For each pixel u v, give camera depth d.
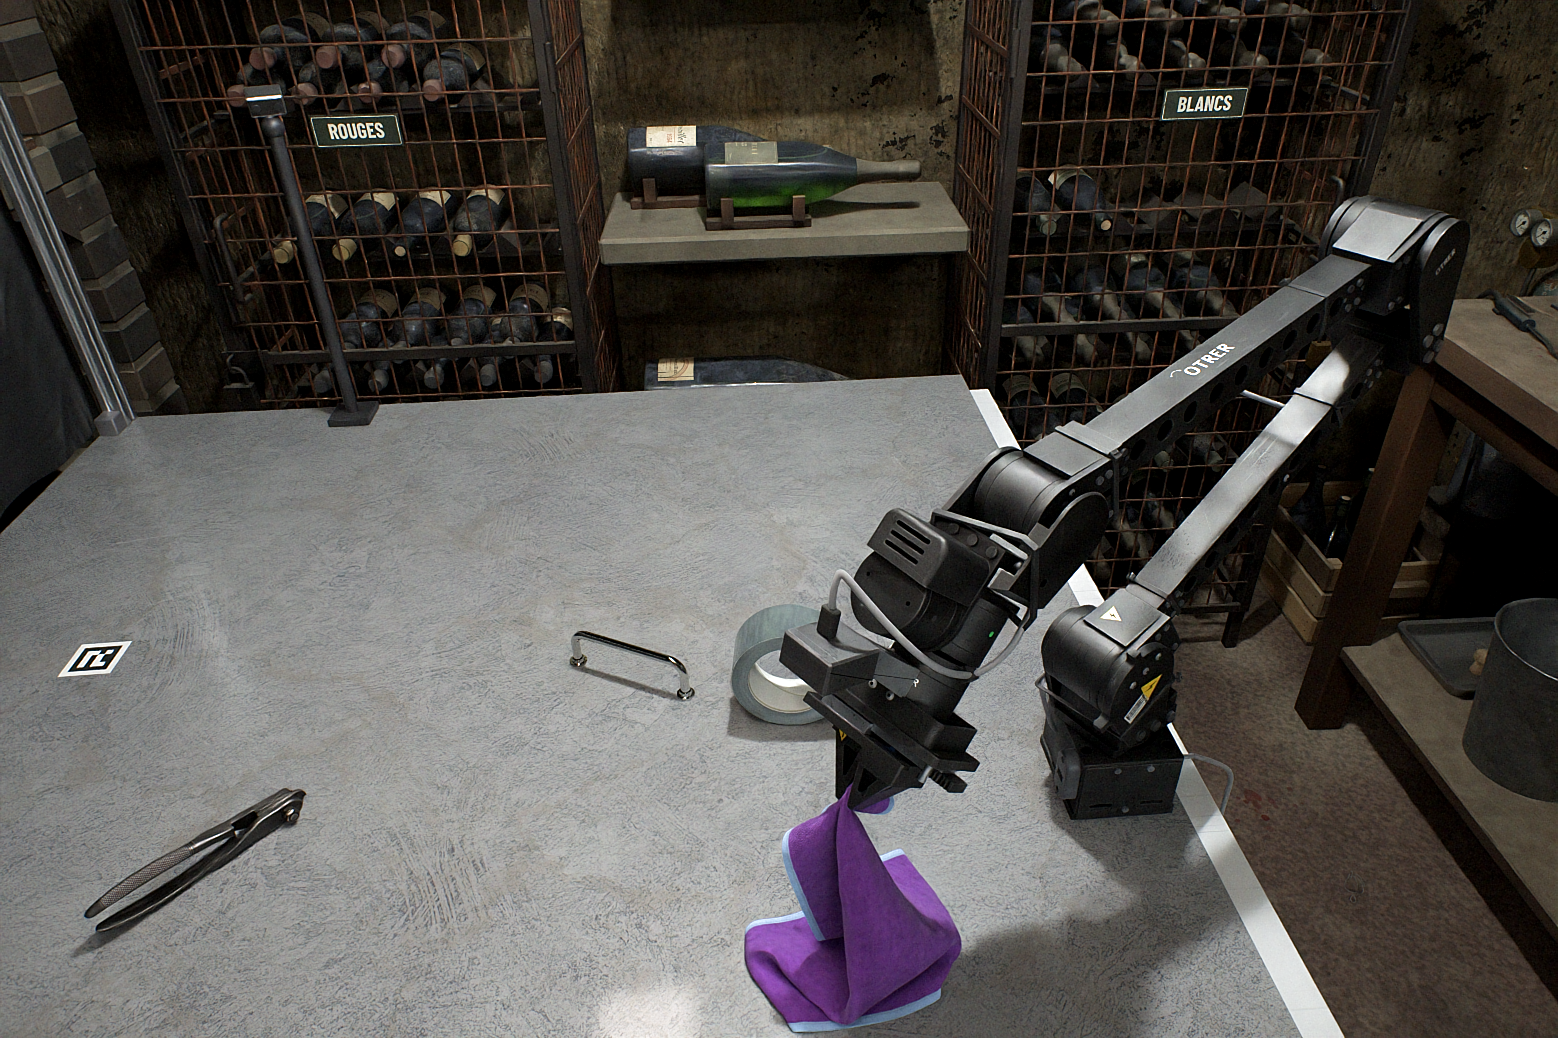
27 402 1.389
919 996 0.749
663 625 1.123
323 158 2.076
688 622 1.126
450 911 0.824
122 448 1.488
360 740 0.986
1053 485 0.647
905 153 2.124
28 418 1.392
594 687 1.041
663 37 1.988
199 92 1.621
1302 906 1.801
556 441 1.479
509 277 2.231
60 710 1.030
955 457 1.417
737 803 0.911
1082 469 0.650
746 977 0.771
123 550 1.267
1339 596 2.013
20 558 1.257
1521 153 2.185
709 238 1.872
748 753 0.961
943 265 2.256
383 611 1.154
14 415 1.372
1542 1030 1.608
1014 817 0.892
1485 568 2.465
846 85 2.049
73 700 1.042
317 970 0.783
